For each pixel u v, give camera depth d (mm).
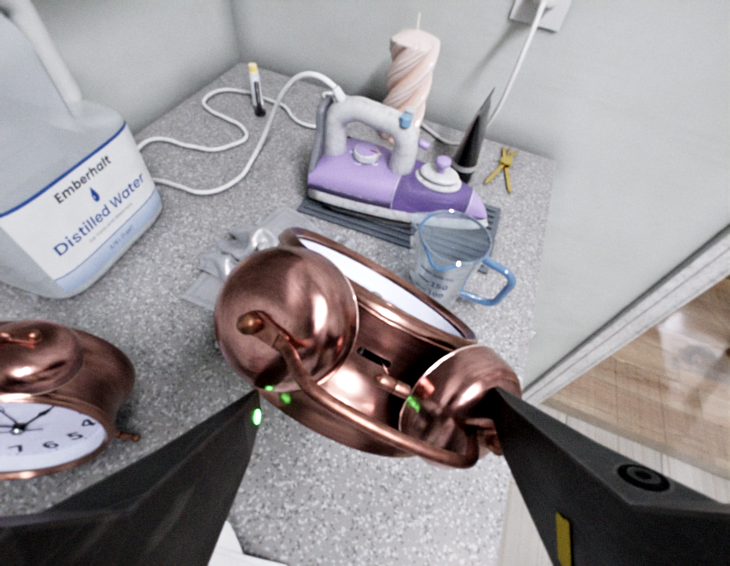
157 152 522
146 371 344
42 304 371
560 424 94
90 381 249
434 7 536
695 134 535
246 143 555
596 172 626
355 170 445
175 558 79
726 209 595
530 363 1109
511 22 517
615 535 69
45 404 220
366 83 656
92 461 298
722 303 1727
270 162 536
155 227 444
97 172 348
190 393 337
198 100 606
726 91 488
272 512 291
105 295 384
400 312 132
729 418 1392
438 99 631
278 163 536
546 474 90
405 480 315
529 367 1126
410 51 483
